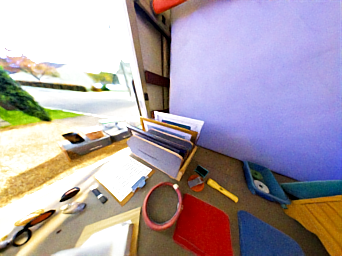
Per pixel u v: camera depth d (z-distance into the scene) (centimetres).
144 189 41.9
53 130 211.7
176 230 29.3
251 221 32.2
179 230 29.2
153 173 50.4
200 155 70.0
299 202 34.7
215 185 43.8
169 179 48.0
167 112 86.3
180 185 45.3
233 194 43.2
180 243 27.1
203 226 31.1
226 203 39.2
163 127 48.0
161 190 42.1
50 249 24.6
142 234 28.6
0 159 122.1
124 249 22.4
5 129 198.7
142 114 68.5
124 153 64.9
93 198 36.8
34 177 103.0
